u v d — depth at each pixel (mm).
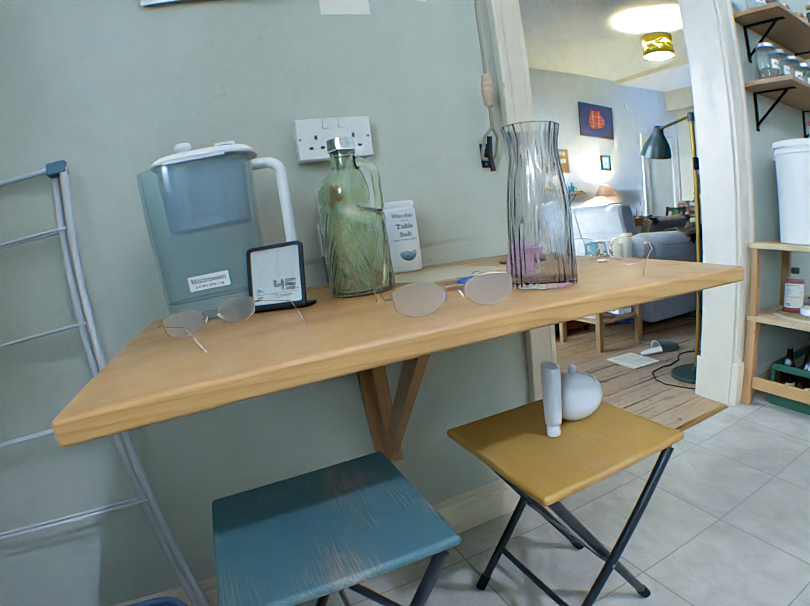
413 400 801
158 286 748
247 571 509
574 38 4002
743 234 1523
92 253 673
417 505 628
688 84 5580
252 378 326
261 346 401
